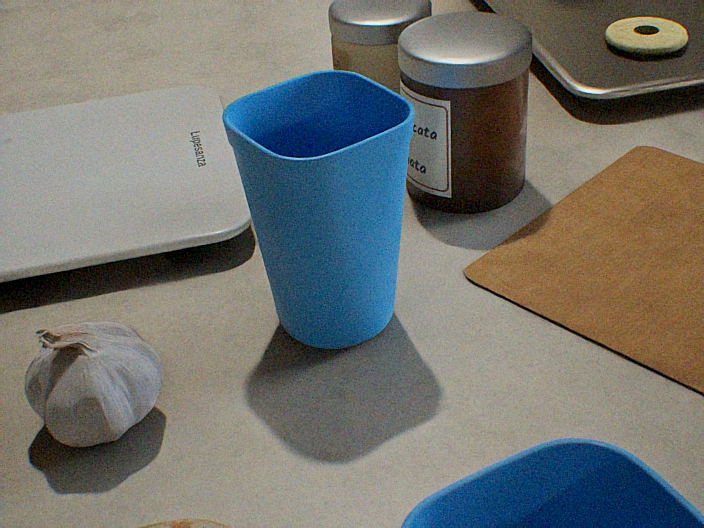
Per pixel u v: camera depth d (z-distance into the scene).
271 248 0.403
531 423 0.384
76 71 0.684
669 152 0.537
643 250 0.467
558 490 0.244
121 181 0.521
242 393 0.409
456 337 0.428
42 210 0.503
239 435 0.390
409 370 0.413
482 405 0.394
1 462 0.387
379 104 0.405
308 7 0.749
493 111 0.475
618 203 0.501
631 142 0.552
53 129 0.575
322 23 0.722
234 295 0.464
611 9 0.701
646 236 0.476
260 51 0.689
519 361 0.413
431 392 0.402
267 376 0.417
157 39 0.720
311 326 0.415
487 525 0.240
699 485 0.353
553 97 0.602
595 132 0.564
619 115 0.578
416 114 0.486
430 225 0.499
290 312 0.418
